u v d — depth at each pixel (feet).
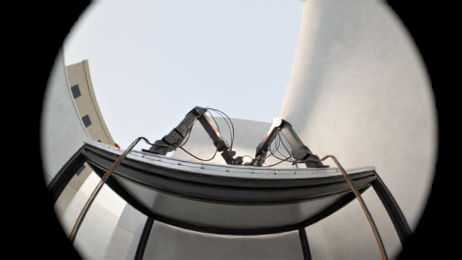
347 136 2.346
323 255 1.656
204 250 1.901
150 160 0.776
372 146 1.526
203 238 2.166
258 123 7.837
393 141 0.988
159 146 0.996
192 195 0.699
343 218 1.820
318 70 3.548
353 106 2.128
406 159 0.645
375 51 1.063
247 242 2.220
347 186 0.782
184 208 1.369
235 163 2.141
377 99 1.359
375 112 1.452
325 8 2.069
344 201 1.355
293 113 5.755
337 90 2.697
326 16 2.228
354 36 1.501
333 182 0.841
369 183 0.884
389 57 0.756
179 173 0.778
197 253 1.797
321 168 0.996
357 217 1.426
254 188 0.797
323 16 2.377
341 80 2.469
